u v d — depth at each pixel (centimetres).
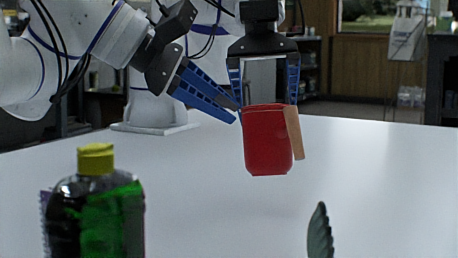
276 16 99.8
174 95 95.3
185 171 130.7
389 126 192.1
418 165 138.4
